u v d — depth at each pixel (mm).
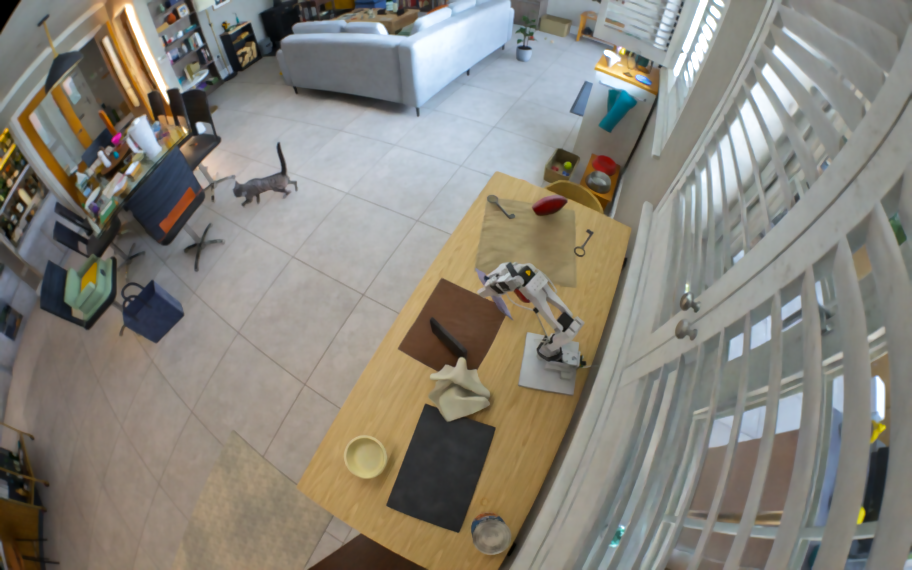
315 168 2331
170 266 1910
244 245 1996
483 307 999
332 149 2434
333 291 1856
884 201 110
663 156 1094
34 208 1226
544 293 695
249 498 1295
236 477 1336
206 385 1551
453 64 2539
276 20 3178
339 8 4113
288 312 1786
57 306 936
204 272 1892
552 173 2200
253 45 3372
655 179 1119
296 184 2152
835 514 90
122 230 2097
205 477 1308
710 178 597
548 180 2283
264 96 2975
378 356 922
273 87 3069
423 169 2318
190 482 1276
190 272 1890
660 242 820
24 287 1374
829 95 187
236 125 2717
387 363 914
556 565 469
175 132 1994
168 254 1960
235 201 2189
